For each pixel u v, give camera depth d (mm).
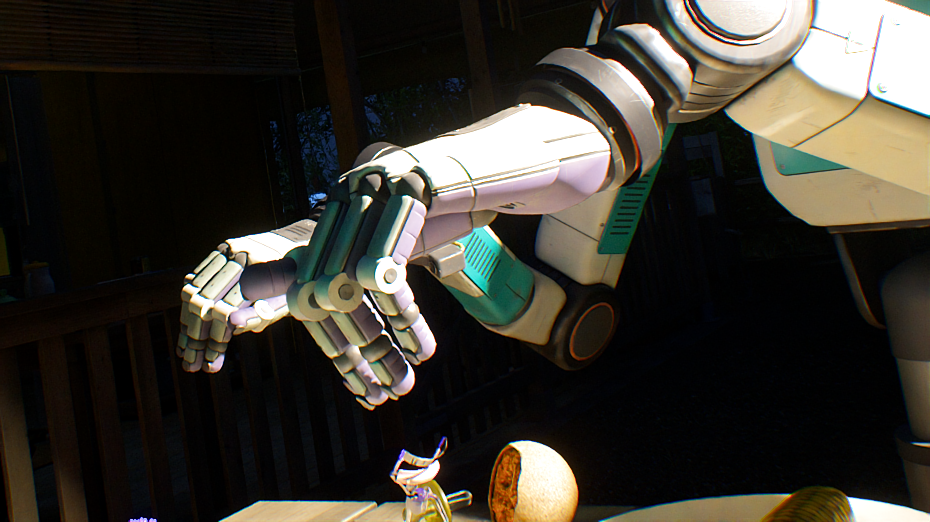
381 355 456
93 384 2978
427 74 8588
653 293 6605
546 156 468
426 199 447
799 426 4267
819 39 507
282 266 511
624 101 483
